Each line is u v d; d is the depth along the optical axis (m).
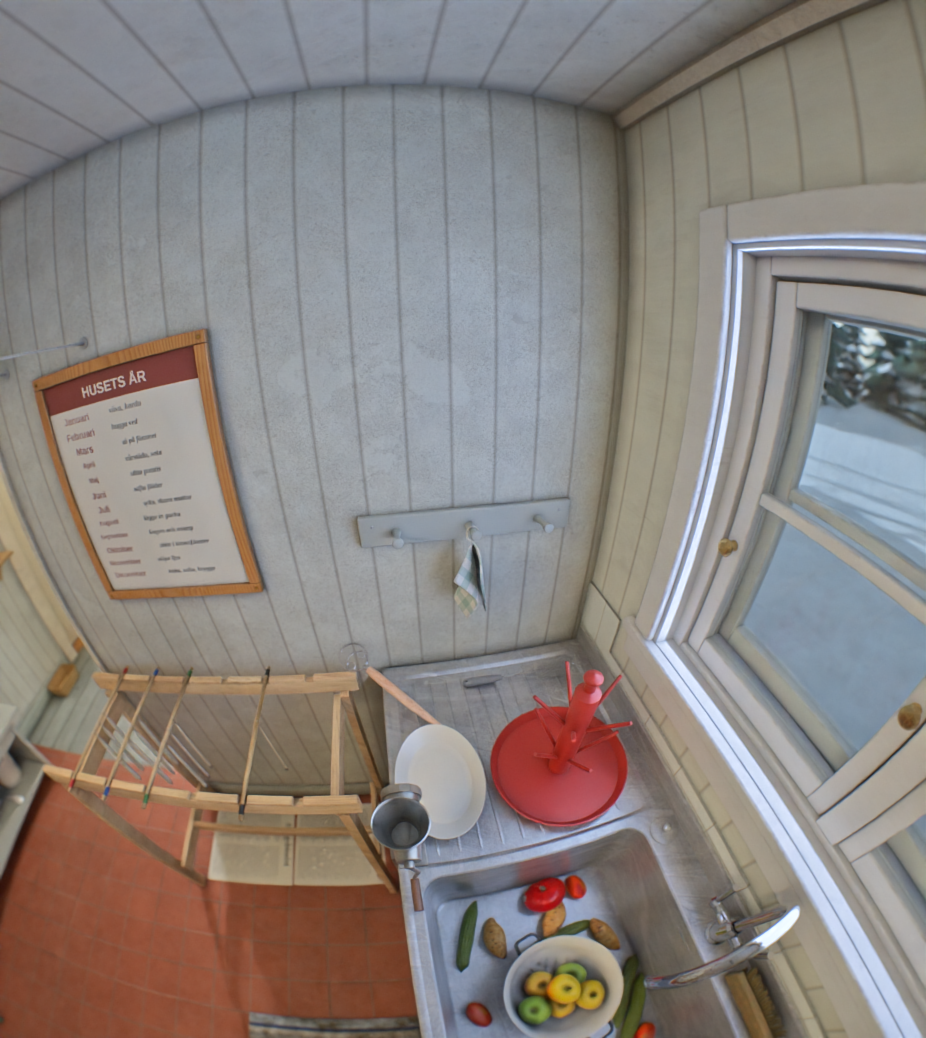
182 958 0.658
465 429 0.806
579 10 0.222
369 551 0.906
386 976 0.750
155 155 0.420
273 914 0.920
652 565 0.774
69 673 1.839
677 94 0.342
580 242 0.646
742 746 0.498
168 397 0.654
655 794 0.666
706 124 0.335
